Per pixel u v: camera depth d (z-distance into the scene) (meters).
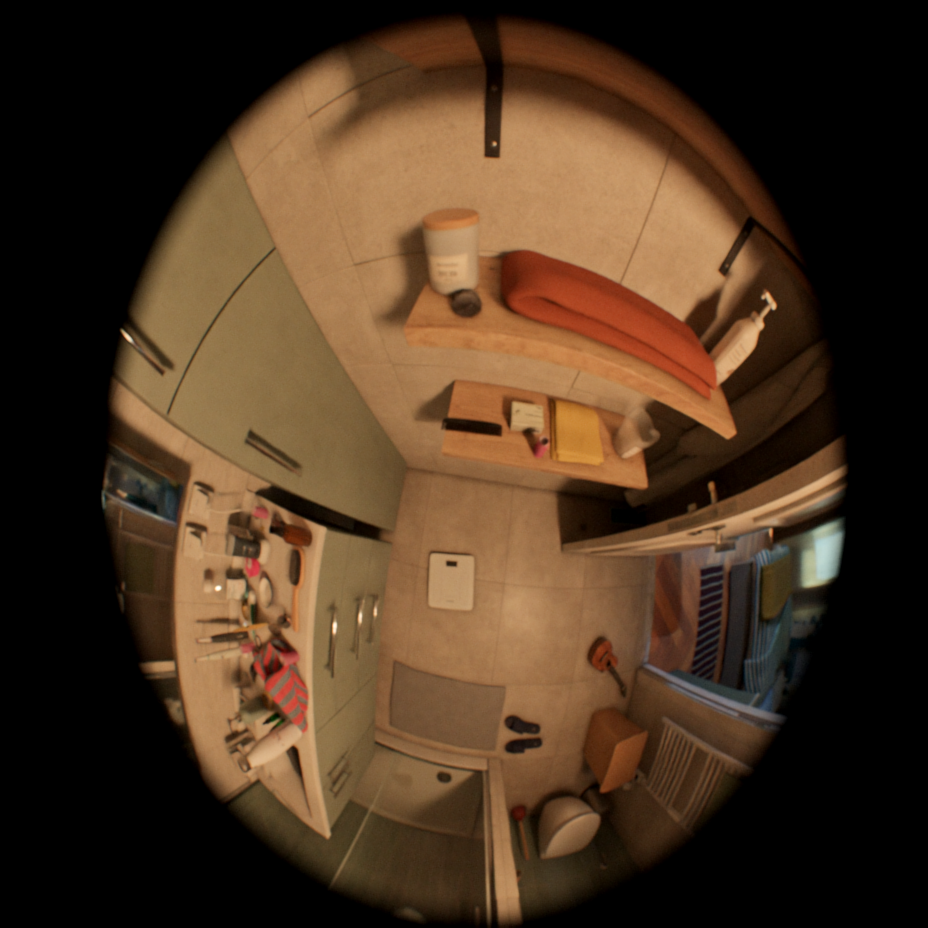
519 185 0.182
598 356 0.218
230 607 0.329
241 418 0.251
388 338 0.502
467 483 1.421
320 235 0.230
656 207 0.123
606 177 0.127
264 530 0.473
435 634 1.124
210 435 0.174
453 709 0.953
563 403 0.569
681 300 0.224
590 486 1.215
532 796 0.650
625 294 0.227
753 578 0.663
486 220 0.242
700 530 0.328
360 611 0.664
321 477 0.566
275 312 0.278
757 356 0.160
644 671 0.877
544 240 0.254
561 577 1.221
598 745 0.661
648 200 0.122
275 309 0.275
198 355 0.114
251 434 0.285
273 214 0.142
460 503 1.380
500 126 0.105
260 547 0.419
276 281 0.247
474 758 0.806
